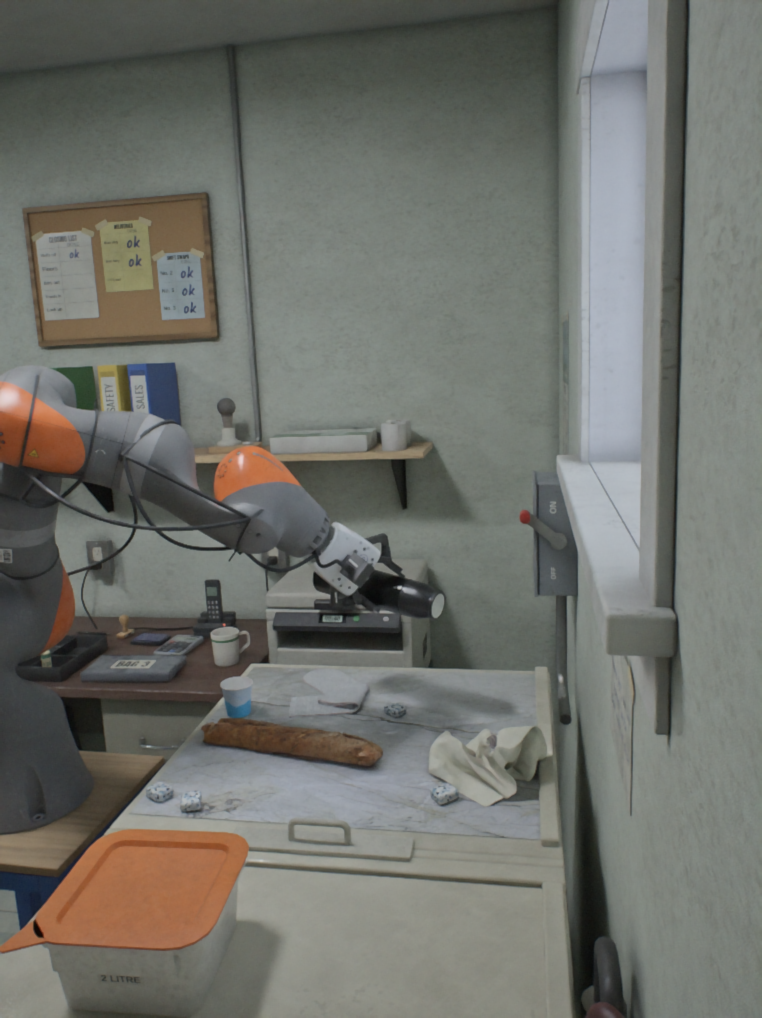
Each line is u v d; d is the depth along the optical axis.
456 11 2.279
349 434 2.414
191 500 1.251
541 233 2.406
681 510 0.549
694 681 0.512
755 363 0.370
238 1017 0.819
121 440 1.240
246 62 2.460
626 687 0.850
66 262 2.663
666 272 0.540
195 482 1.271
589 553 0.745
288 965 0.886
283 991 0.850
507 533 2.599
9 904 2.502
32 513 1.319
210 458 2.452
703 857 0.490
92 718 2.972
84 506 2.846
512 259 2.434
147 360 2.701
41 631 1.438
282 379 2.631
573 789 1.900
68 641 2.544
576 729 1.761
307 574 2.492
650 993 0.711
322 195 2.497
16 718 1.421
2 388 1.206
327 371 2.600
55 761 1.470
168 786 1.239
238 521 1.224
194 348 2.664
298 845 1.093
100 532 2.855
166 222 2.580
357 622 2.252
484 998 0.829
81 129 2.589
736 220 0.400
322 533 1.347
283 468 1.324
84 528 2.863
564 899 0.961
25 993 0.862
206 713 2.246
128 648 2.572
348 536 1.388
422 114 2.400
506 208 2.410
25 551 1.340
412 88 2.391
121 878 0.896
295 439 2.416
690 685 0.524
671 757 0.596
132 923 0.823
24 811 1.424
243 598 2.806
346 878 1.031
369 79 2.407
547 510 1.643
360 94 2.420
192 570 2.820
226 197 2.550
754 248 0.369
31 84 2.590
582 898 1.613
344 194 2.484
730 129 0.409
